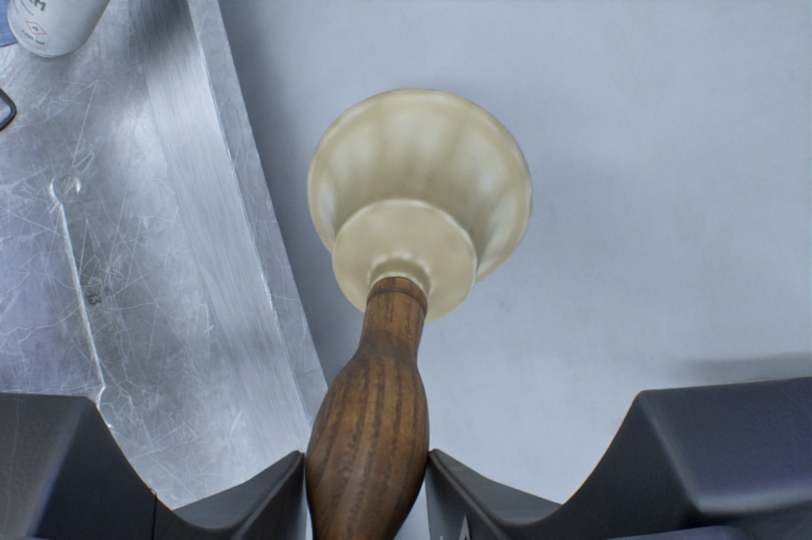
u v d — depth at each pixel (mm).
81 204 432
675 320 306
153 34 444
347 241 208
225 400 484
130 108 465
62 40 408
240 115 407
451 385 444
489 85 354
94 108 448
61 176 424
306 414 411
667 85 278
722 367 292
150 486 442
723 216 275
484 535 88
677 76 273
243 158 406
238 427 487
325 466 132
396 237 202
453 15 359
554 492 396
